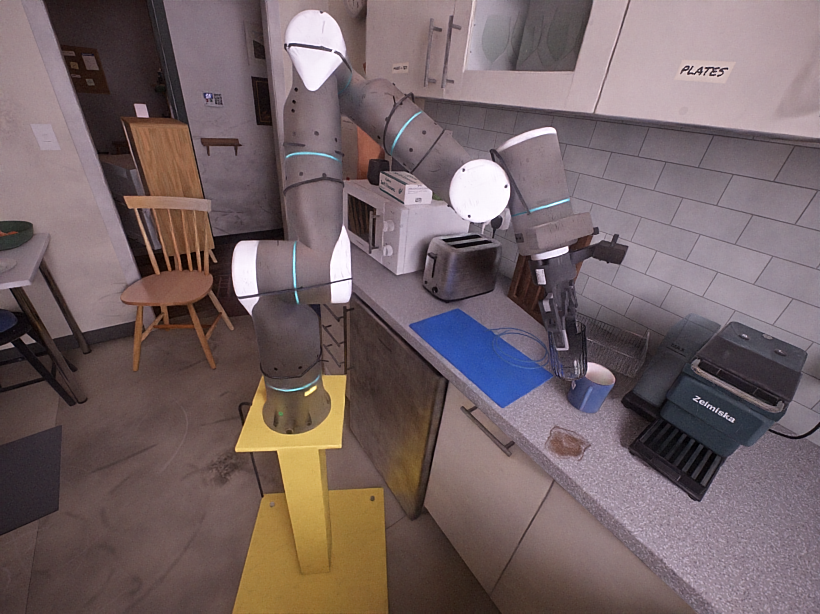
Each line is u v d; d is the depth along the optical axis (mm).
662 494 638
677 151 858
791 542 580
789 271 748
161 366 2008
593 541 692
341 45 567
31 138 1563
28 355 1544
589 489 633
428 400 1015
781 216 738
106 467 1464
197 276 2080
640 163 930
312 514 992
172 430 1653
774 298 779
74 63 4333
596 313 1138
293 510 969
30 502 1307
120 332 2169
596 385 750
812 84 471
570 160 1083
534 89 803
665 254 935
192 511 1351
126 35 4496
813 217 700
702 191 838
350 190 1426
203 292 1922
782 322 777
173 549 1234
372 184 1434
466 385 846
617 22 639
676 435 734
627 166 957
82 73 4416
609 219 1032
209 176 3227
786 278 755
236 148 3190
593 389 758
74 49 4277
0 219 1624
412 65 1113
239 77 3004
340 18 1938
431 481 1217
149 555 1210
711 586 512
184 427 1674
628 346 1059
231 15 2775
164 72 2699
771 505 637
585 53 696
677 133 849
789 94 491
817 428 735
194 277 2066
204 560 1216
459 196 553
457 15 924
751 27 504
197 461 1532
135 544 1234
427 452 1129
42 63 1477
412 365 1041
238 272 557
